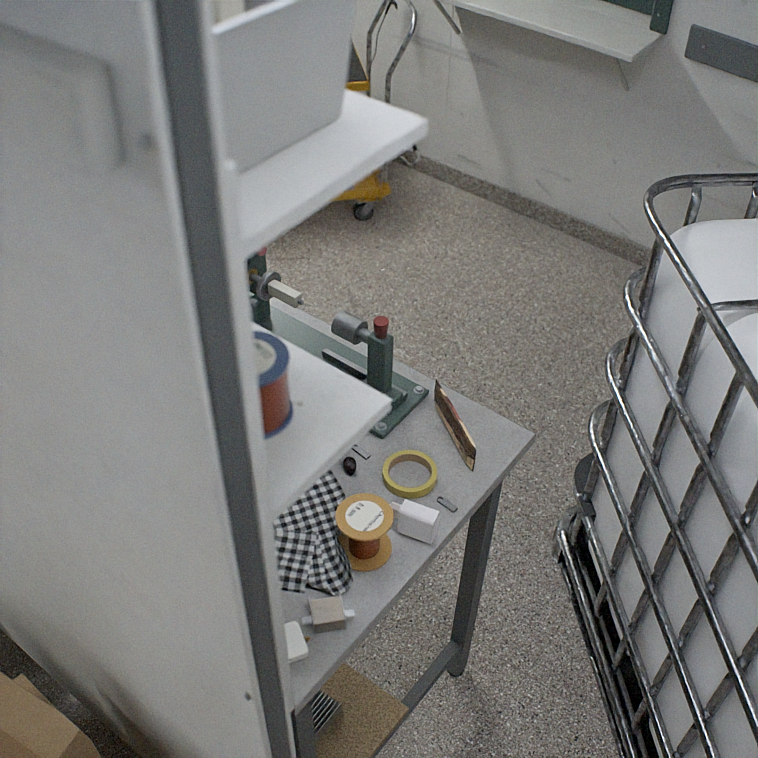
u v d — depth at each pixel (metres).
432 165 3.913
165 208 0.619
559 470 2.799
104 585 1.286
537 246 3.614
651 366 1.853
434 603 2.460
